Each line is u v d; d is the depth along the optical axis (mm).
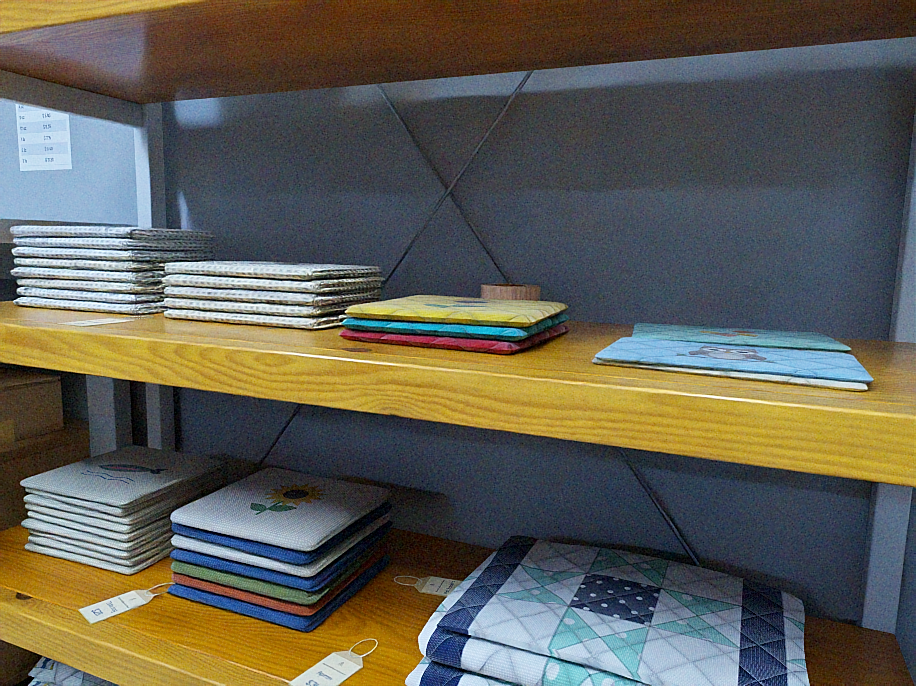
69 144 1273
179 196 1182
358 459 1097
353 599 816
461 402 513
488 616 657
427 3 627
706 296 853
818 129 782
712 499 880
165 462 989
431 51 781
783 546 853
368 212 1034
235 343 615
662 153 853
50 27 642
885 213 766
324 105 1042
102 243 817
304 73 896
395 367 532
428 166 984
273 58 826
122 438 1235
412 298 735
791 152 796
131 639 725
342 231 1057
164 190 1171
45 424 1205
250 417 1178
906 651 811
